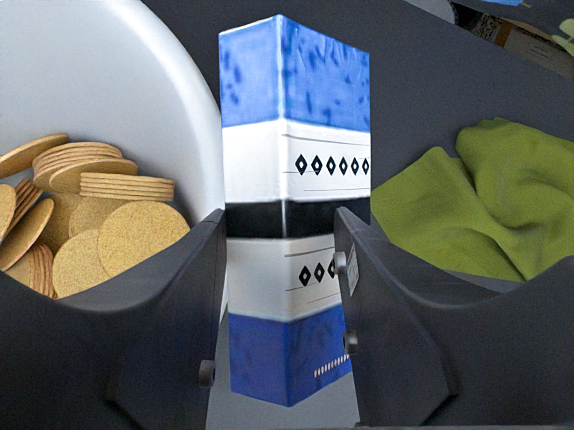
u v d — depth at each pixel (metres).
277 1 0.567
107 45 0.285
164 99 0.277
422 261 0.096
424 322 0.070
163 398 0.081
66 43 0.308
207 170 0.235
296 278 0.139
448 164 0.497
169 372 0.084
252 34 0.139
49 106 0.395
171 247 0.107
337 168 0.156
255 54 0.139
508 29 1.300
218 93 0.538
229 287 0.149
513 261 0.484
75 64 0.330
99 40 0.285
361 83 0.169
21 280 0.409
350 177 0.163
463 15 1.345
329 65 0.153
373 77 0.557
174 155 0.364
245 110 0.142
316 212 0.147
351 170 0.164
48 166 0.418
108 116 0.396
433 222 0.496
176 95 0.249
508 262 0.522
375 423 0.104
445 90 0.560
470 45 0.575
